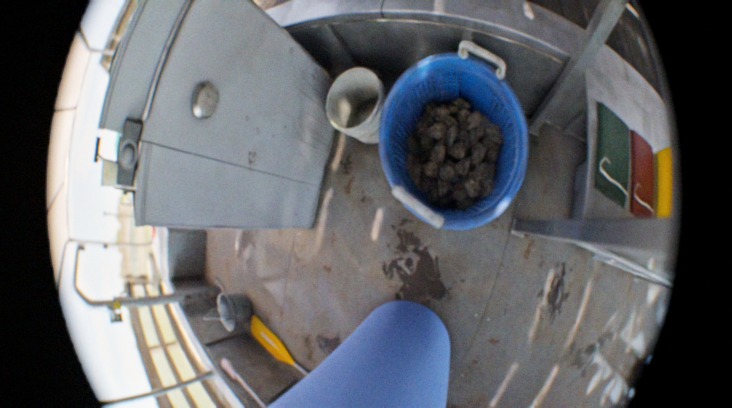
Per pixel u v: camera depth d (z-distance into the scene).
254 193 0.735
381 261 0.963
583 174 0.540
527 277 0.694
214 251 1.541
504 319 0.714
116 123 0.217
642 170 0.174
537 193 0.708
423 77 0.628
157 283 2.339
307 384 0.387
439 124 0.702
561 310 0.589
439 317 0.834
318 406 0.298
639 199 0.181
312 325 1.080
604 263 0.493
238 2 0.438
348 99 0.967
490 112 0.640
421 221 0.909
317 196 1.115
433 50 0.698
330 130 1.089
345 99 0.953
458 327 0.795
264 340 1.202
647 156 0.157
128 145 0.243
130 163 0.257
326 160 1.113
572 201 0.623
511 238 0.745
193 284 1.424
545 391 0.531
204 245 1.600
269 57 0.631
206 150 0.513
